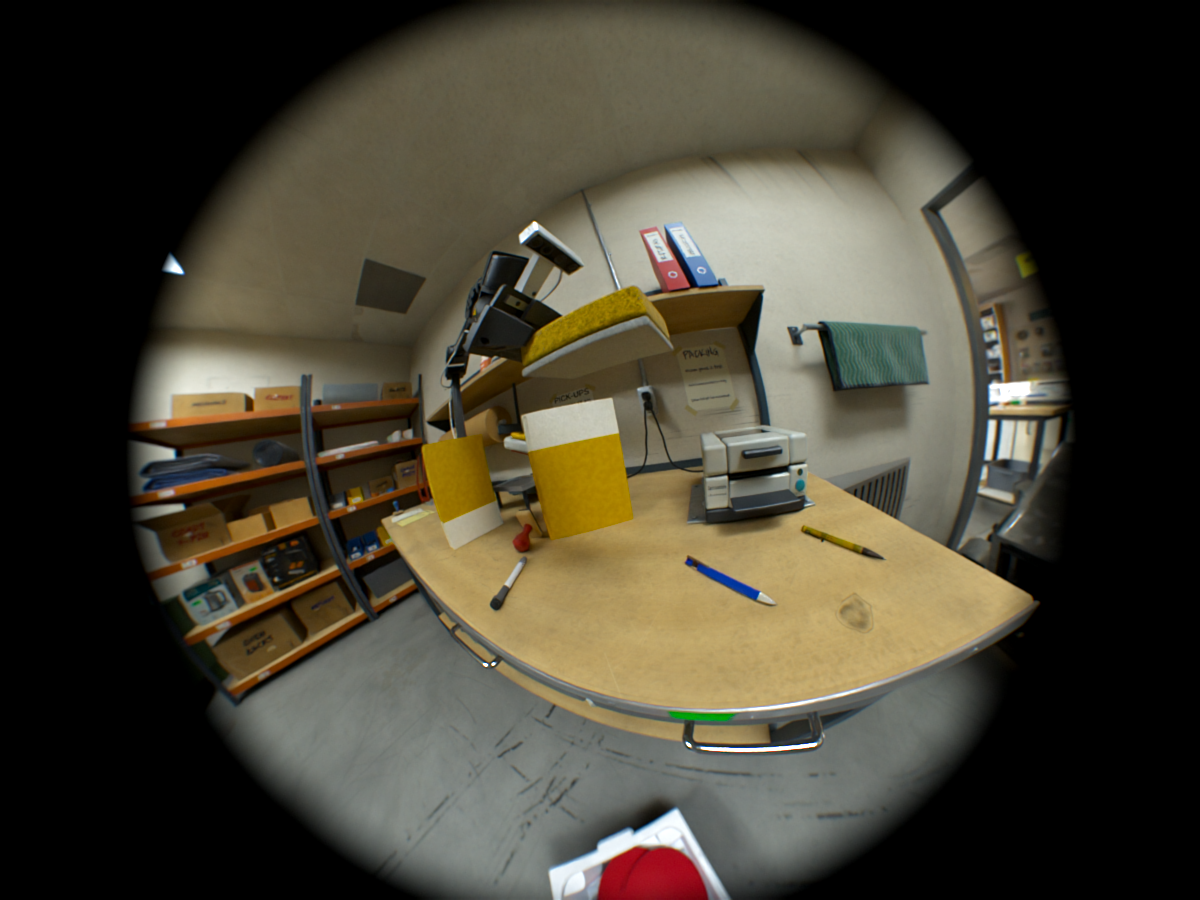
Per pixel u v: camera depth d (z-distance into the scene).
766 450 0.228
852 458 0.408
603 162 0.346
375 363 1.164
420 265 0.678
